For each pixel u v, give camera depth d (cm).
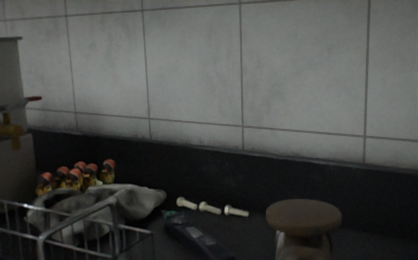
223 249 59.9
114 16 88.7
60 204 69.6
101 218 68.4
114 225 45.5
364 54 65.9
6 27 106.1
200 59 80.4
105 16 89.9
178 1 80.5
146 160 89.0
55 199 72.7
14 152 79.2
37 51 102.1
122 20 87.9
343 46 67.2
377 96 66.1
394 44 63.6
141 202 76.7
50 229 38.5
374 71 65.6
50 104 103.2
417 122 63.9
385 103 65.7
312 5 68.5
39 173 105.1
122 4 87.1
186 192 85.3
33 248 67.6
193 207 79.9
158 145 86.7
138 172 90.7
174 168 85.8
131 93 90.2
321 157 72.2
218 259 57.8
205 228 72.3
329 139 71.0
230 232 70.6
